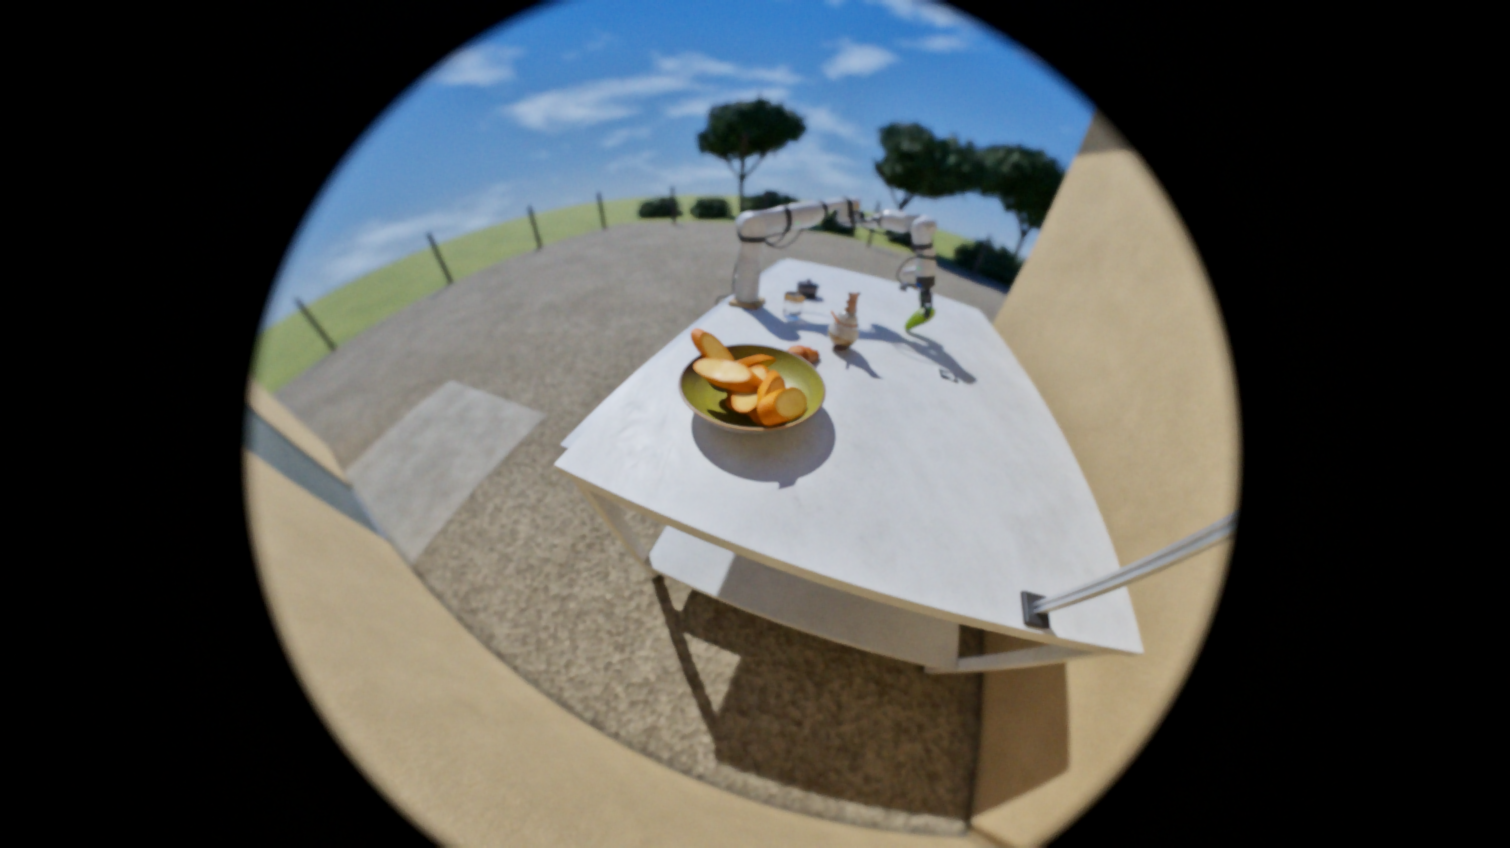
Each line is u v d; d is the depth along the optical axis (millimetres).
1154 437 468
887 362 828
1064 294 898
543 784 361
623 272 4105
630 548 859
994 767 569
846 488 515
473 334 2777
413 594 800
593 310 3015
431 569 1037
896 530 459
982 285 5852
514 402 1891
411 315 3703
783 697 872
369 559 726
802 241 6520
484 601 993
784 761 722
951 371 834
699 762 714
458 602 966
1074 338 840
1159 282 433
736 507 482
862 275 1543
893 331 996
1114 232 579
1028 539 439
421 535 1140
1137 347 538
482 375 2150
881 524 467
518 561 1139
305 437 1100
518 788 312
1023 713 597
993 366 903
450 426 1704
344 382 2227
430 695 396
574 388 2001
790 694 879
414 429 1672
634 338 2515
